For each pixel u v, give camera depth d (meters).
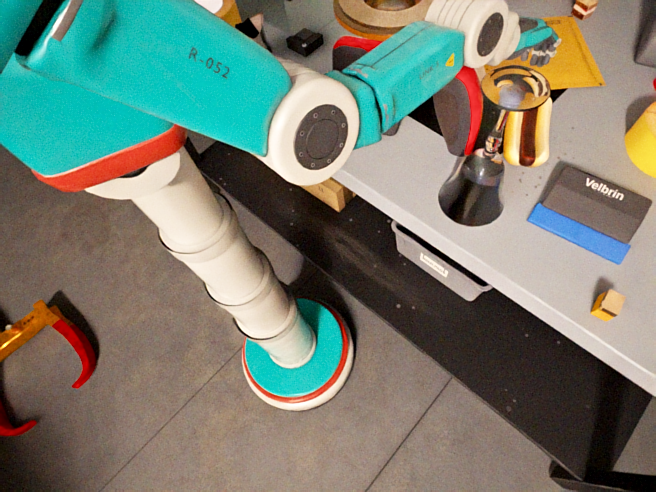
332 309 1.333
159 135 0.334
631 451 1.160
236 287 0.675
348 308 1.451
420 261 1.216
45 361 1.466
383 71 0.307
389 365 1.341
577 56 0.666
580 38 0.697
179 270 1.596
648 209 0.498
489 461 1.182
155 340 1.464
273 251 1.596
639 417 1.008
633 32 0.698
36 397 1.405
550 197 0.531
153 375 1.402
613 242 0.502
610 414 1.017
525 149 0.542
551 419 1.025
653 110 0.547
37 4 0.148
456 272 1.071
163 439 1.298
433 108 0.657
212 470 1.241
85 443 1.315
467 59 0.347
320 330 1.266
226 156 1.568
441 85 0.347
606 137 0.595
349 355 1.282
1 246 1.740
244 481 1.218
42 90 0.264
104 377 1.416
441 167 0.598
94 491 1.245
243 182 1.497
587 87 0.647
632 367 0.450
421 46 0.314
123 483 1.248
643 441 1.169
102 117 0.298
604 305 0.450
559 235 0.521
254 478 1.220
